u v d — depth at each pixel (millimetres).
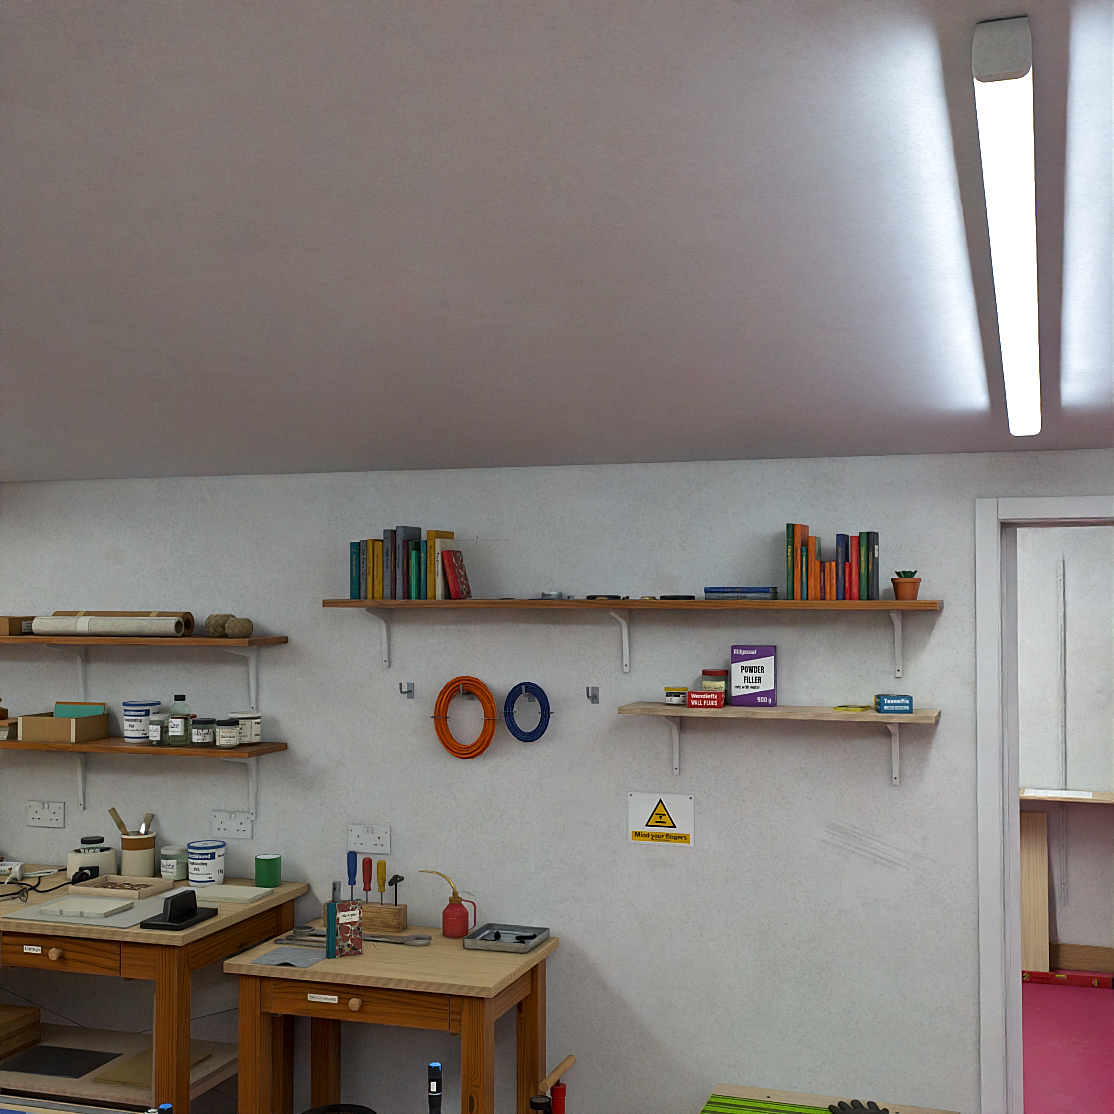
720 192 2287
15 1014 4475
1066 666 6868
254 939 4321
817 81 1923
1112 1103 5098
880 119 2022
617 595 4107
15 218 2544
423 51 1893
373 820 4454
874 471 3966
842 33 1802
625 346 3096
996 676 3841
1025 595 6932
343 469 4463
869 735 3962
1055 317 2795
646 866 4166
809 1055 4006
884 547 3955
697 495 4129
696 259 2576
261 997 3969
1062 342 2941
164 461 4473
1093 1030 5917
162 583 4714
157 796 4710
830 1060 3987
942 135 2062
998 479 3859
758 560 4069
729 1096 3948
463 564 4278
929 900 3905
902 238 2439
